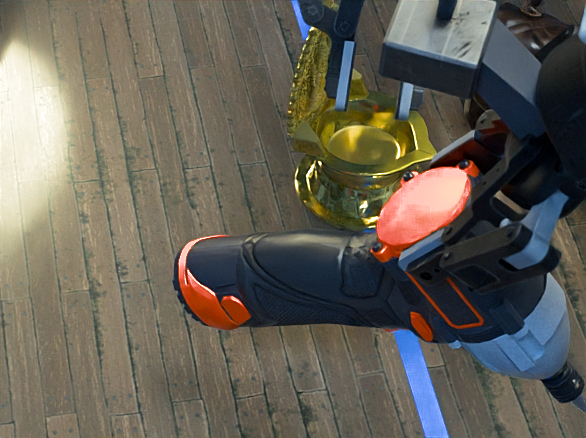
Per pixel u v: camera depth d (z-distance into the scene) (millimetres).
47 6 1227
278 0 1241
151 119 1142
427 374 989
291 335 1007
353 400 973
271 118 1147
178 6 1232
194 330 1007
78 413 959
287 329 1010
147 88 1165
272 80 1175
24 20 1214
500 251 687
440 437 955
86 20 1217
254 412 964
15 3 1228
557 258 683
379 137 1087
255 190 1095
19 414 957
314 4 857
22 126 1132
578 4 1251
